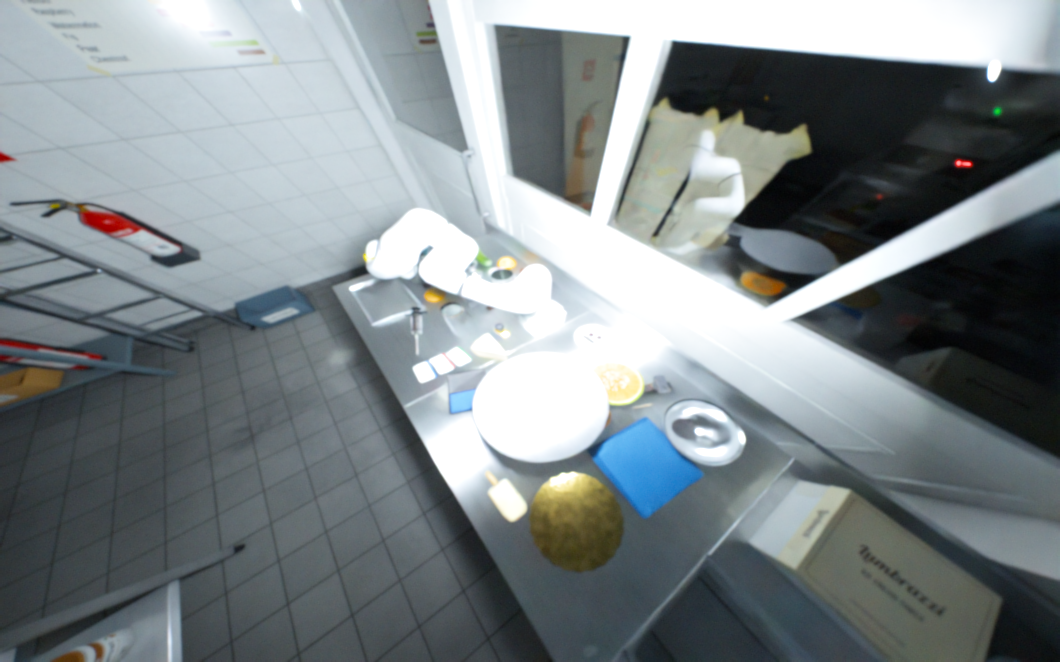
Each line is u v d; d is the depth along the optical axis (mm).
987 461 414
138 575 1045
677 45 1985
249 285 1756
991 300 1939
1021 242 2447
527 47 1502
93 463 1295
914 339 747
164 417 1435
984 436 395
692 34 342
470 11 573
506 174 947
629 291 831
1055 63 204
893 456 539
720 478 548
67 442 1355
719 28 321
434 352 741
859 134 2504
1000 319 1740
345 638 942
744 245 1027
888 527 421
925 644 345
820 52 2671
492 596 1008
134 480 1249
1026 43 207
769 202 2920
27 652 922
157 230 1303
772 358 601
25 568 1058
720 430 574
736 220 2687
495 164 917
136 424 1412
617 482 537
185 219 1327
